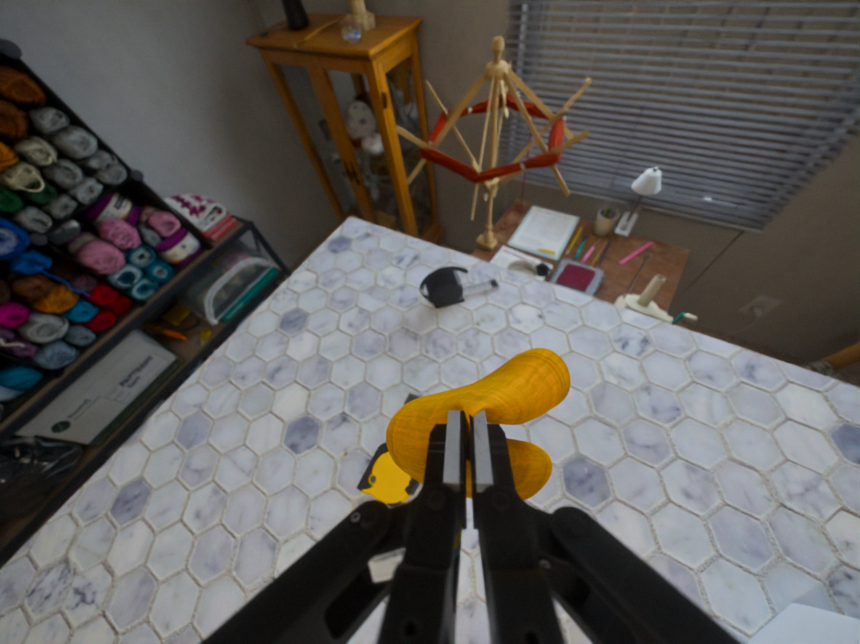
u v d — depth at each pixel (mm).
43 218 798
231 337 623
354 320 609
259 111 1498
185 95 1237
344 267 690
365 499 439
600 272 1037
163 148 1241
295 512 441
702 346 498
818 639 282
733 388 458
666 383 474
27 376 893
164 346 1320
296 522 434
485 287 604
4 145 720
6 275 859
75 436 1036
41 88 742
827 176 858
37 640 397
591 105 985
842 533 360
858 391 436
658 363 492
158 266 1073
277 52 1109
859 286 1021
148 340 1183
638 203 1049
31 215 779
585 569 68
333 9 1179
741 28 720
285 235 1892
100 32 995
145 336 1244
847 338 1170
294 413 521
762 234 1046
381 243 717
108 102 1067
